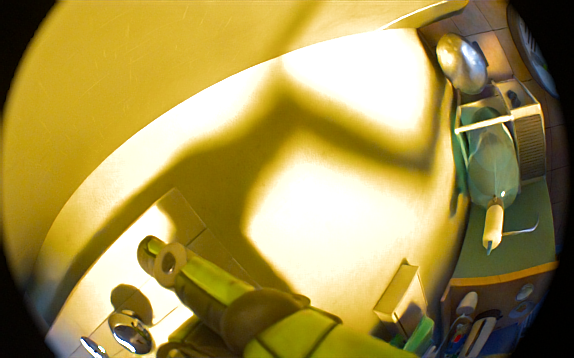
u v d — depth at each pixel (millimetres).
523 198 362
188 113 214
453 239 540
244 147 241
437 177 482
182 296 55
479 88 487
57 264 104
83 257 135
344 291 286
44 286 68
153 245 73
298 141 275
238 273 145
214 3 75
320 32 231
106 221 159
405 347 237
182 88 158
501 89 486
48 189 70
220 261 140
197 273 57
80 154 97
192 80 158
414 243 390
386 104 390
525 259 202
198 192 212
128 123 134
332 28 236
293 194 263
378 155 351
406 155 401
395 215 359
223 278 55
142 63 84
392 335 340
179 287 56
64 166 83
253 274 228
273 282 237
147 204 185
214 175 221
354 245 302
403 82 455
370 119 354
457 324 512
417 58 575
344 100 328
